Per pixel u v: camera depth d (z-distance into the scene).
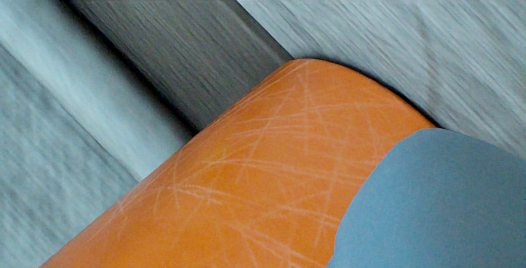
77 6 0.496
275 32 0.380
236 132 0.349
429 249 0.058
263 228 0.322
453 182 0.064
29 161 0.522
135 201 0.344
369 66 0.350
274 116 0.348
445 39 0.309
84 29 0.491
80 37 0.487
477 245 0.059
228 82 0.434
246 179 0.332
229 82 0.433
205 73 0.444
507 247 0.060
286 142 0.338
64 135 0.529
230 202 0.328
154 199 0.339
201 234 0.322
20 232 0.513
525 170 0.069
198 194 0.333
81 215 0.521
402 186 0.064
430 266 0.057
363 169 0.332
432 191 0.063
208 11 0.404
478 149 0.069
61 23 0.486
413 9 0.311
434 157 0.066
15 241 0.512
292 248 0.319
